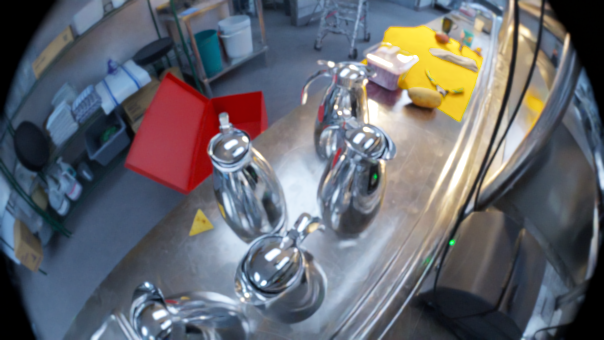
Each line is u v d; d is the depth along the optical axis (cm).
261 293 24.2
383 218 50.7
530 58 44.8
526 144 23.9
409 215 50.8
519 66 61.6
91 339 31.8
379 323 34.9
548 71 37.5
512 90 67.0
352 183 37.2
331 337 38.1
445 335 31.9
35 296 90.7
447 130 64.9
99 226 142.7
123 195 157.5
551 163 29.6
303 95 52.2
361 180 36.4
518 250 25.6
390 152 32.8
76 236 136.8
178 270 45.5
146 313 21.0
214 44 173.9
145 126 116.0
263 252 25.2
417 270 39.4
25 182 80.2
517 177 28.0
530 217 41.3
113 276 43.5
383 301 39.3
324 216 47.2
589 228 19.4
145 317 20.6
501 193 32.5
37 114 95.5
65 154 147.4
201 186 56.7
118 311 38.7
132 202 154.0
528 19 74.8
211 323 27.9
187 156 136.3
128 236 139.2
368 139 33.2
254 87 217.5
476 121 64.3
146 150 112.3
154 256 47.0
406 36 102.3
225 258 47.1
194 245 48.6
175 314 23.0
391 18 333.2
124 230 141.6
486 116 62.1
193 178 126.8
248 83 221.9
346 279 44.2
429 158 59.2
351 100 46.1
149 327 19.9
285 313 29.6
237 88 218.4
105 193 159.1
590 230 18.9
